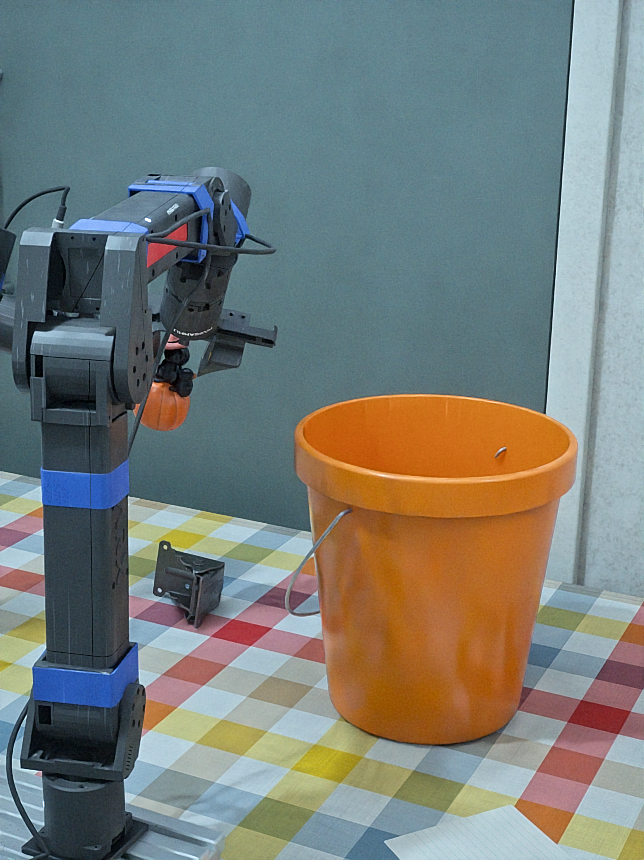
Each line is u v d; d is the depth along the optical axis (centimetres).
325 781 122.7
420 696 126.1
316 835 114.9
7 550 171.2
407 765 125.4
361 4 163.7
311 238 175.2
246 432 187.8
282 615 154.9
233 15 172.1
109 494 98.3
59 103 188.0
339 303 175.7
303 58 169.1
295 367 181.3
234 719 132.8
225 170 126.4
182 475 194.9
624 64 152.3
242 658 144.8
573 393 163.1
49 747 105.5
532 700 137.3
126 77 181.9
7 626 151.1
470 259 165.7
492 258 164.3
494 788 122.1
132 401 96.9
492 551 120.8
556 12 153.1
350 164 169.9
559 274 160.1
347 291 174.7
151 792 120.6
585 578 170.9
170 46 177.5
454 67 160.3
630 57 151.8
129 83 181.9
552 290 161.9
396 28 162.4
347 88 167.4
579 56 152.4
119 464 99.8
